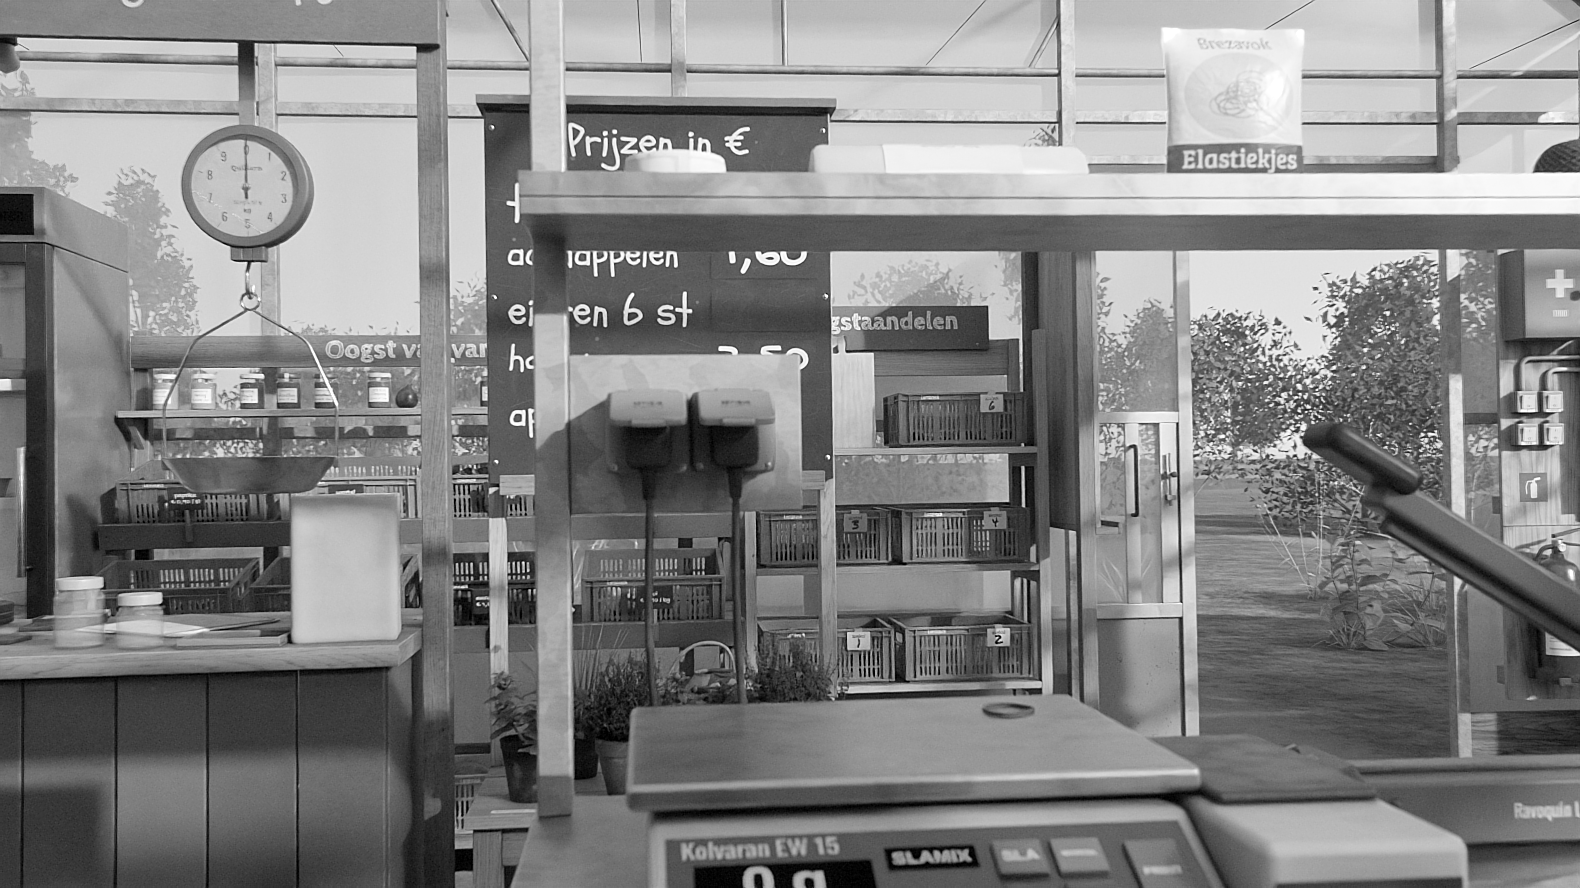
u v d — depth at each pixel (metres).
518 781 2.377
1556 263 4.787
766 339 2.726
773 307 2.727
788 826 0.823
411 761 2.539
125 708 2.270
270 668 2.264
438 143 2.541
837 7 4.832
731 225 1.176
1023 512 4.401
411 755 2.539
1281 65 1.272
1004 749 0.911
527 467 2.677
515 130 2.687
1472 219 1.211
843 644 4.339
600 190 1.121
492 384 2.674
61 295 3.942
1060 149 1.253
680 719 1.033
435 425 2.531
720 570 4.036
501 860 2.329
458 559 4.196
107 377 4.264
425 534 2.526
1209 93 1.261
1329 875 0.753
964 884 0.784
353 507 2.332
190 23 2.483
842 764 0.872
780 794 0.831
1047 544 4.372
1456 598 4.951
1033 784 0.846
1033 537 4.659
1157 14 4.940
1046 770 0.850
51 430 3.863
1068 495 4.368
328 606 2.323
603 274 2.698
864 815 0.839
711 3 4.799
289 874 2.290
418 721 2.619
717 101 2.701
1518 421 4.895
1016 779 0.845
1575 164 1.277
